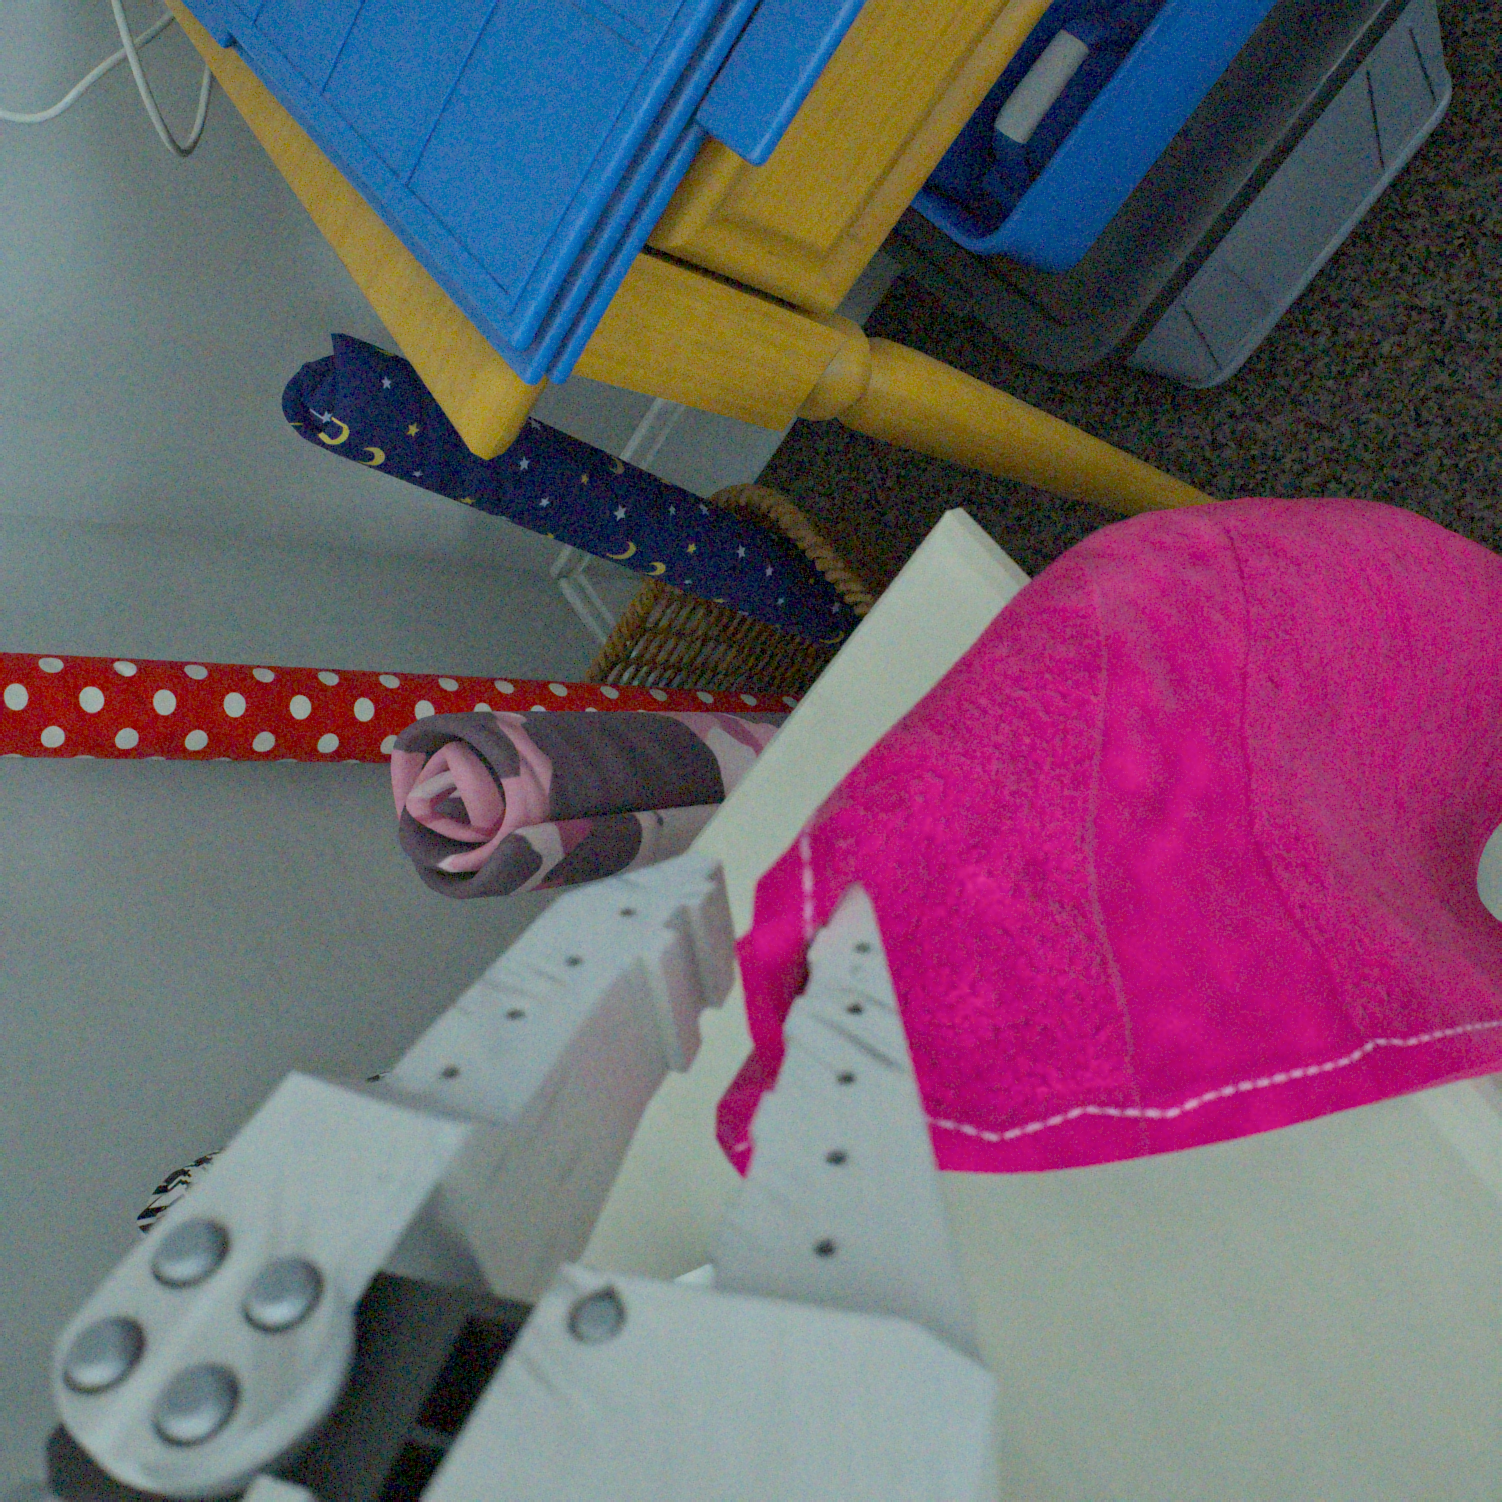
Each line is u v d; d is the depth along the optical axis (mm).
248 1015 650
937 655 234
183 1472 74
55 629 768
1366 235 878
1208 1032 164
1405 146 829
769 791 260
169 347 806
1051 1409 216
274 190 768
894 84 336
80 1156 533
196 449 880
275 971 683
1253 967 173
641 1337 83
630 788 457
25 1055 552
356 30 332
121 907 649
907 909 150
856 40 317
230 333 827
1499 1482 166
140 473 865
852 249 377
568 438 681
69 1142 535
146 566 870
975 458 529
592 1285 88
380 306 359
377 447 595
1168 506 678
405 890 793
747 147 256
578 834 420
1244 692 208
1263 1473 190
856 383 442
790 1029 121
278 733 700
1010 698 170
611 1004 129
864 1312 83
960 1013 154
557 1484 74
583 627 1180
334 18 341
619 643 877
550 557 1205
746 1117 147
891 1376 79
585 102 268
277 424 908
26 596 773
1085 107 704
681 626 899
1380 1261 180
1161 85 661
